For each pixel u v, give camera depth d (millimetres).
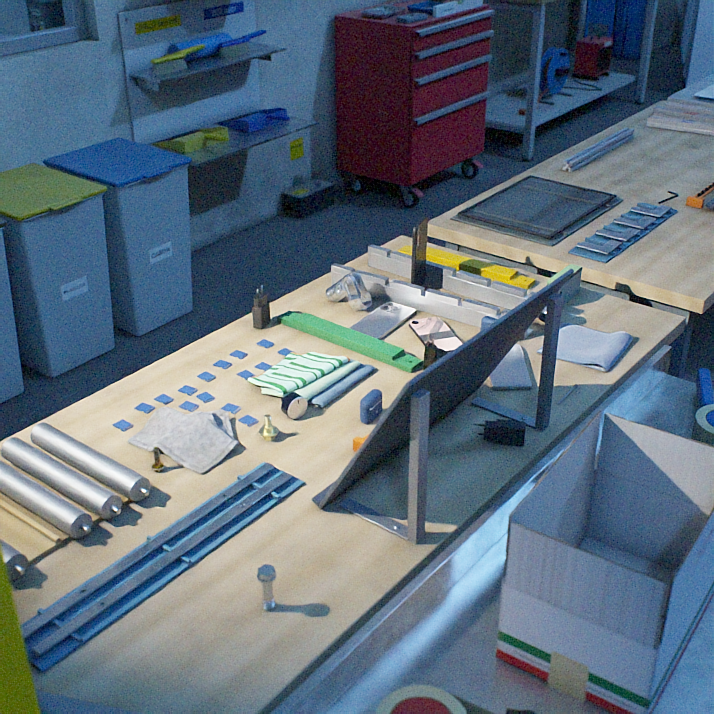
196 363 1928
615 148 3101
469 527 1396
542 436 1701
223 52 4182
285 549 1447
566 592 1143
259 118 4278
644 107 6608
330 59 4897
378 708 1126
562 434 1721
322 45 4819
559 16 6604
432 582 1321
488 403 1788
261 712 1197
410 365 1894
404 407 1382
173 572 1398
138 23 3906
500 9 5999
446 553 1348
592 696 1188
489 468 1620
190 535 1468
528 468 1644
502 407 1776
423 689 1150
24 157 3694
